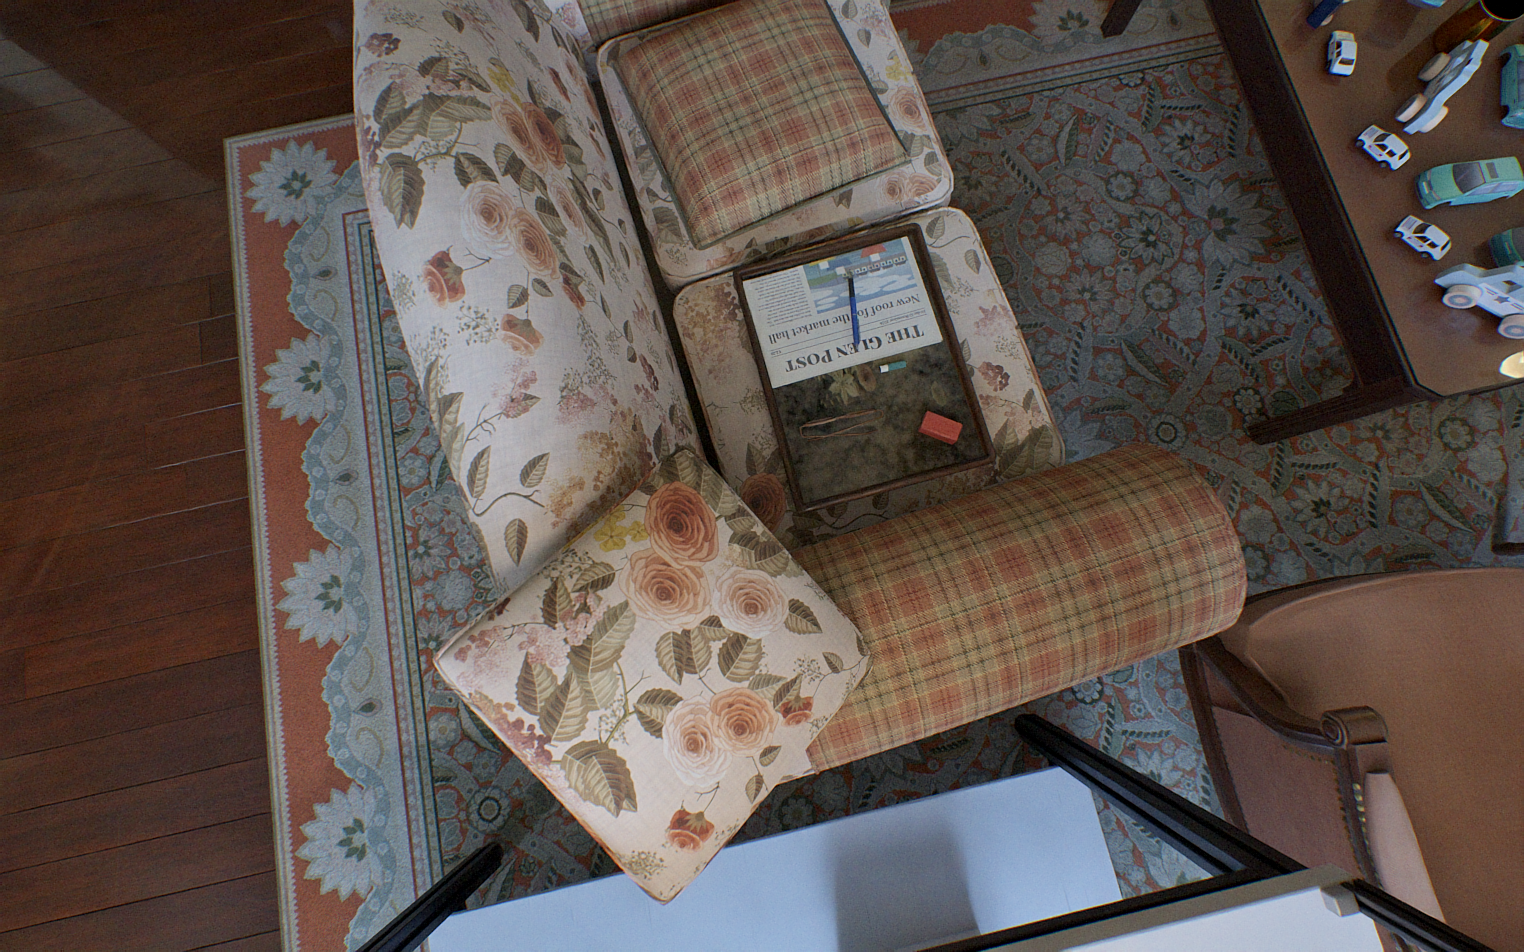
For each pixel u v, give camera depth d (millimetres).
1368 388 1241
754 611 749
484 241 788
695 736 696
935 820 1222
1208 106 1731
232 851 1452
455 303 768
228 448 1616
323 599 1541
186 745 1494
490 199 808
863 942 1188
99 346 1669
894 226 1229
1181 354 1612
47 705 1514
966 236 1215
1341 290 1254
